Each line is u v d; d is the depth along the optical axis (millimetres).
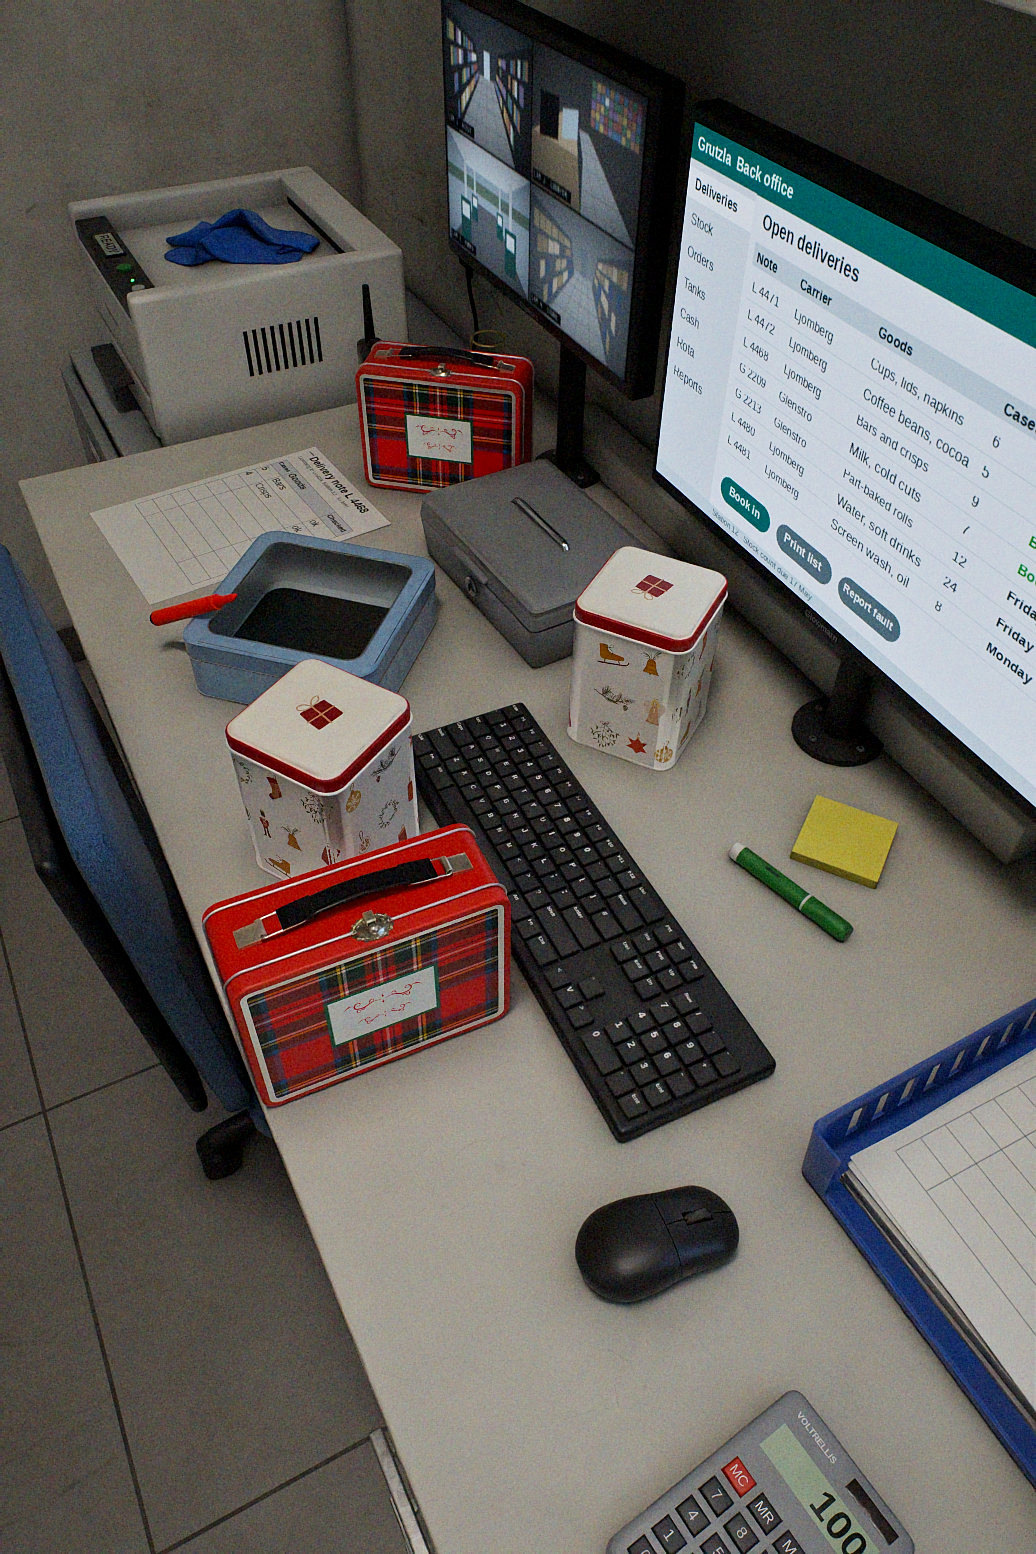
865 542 872
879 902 949
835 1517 626
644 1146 796
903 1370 696
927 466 788
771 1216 762
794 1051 850
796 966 903
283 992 721
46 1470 1294
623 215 1018
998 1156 764
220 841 986
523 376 1274
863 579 888
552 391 1554
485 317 1667
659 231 1004
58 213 1749
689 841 994
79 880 858
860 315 797
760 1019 869
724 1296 725
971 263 700
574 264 1122
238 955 718
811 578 947
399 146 1739
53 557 1276
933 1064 781
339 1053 799
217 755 1060
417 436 1320
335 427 1486
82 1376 1363
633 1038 836
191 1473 1294
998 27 782
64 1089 1625
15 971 1764
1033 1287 704
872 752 1063
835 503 888
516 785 1008
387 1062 834
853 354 816
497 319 1633
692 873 968
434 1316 715
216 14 1675
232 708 1105
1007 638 774
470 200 1278
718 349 958
